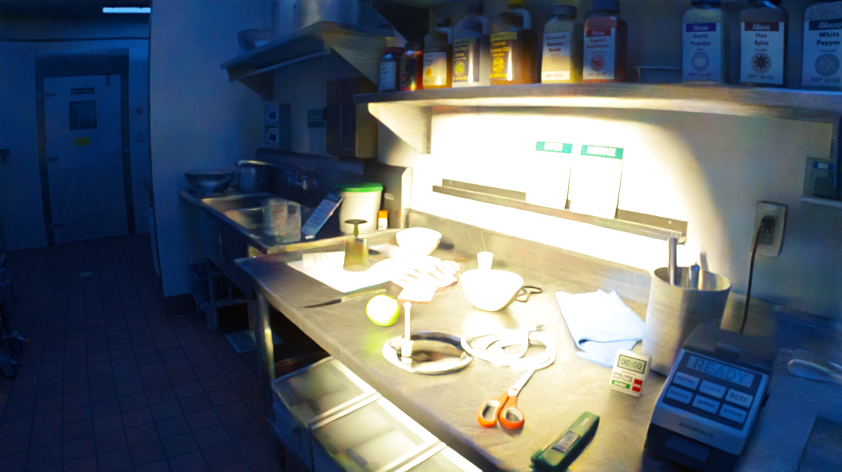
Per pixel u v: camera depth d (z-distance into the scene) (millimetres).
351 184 2019
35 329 2676
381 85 1646
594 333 999
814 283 837
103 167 5061
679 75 914
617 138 1215
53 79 4464
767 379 529
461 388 808
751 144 928
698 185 1050
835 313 801
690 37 806
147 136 5342
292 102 2840
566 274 1369
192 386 2285
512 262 1535
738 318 966
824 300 820
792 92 619
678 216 1102
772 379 770
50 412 1849
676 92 790
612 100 939
